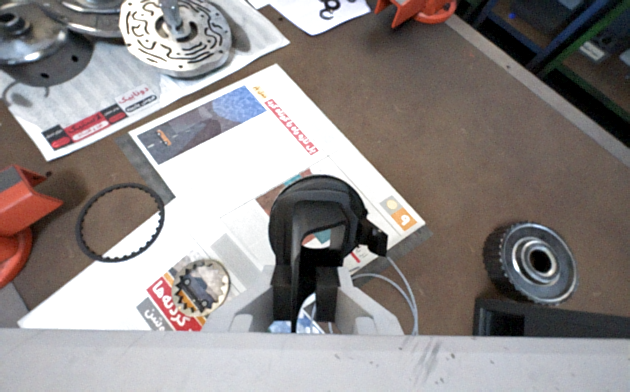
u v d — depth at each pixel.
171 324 0.360
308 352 0.053
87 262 0.377
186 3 0.492
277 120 0.477
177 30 0.455
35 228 0.386
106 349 0.052
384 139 0.483
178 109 0.468
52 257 0.375
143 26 0.449
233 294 0.378
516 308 0.324
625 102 1.420
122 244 0.388
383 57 0.547
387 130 0.490
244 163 0.445
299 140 0.468
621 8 1.191
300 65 0.522
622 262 0.444
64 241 0.383
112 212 0.402
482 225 0.445
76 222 0.391
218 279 0.383
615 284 0.430
